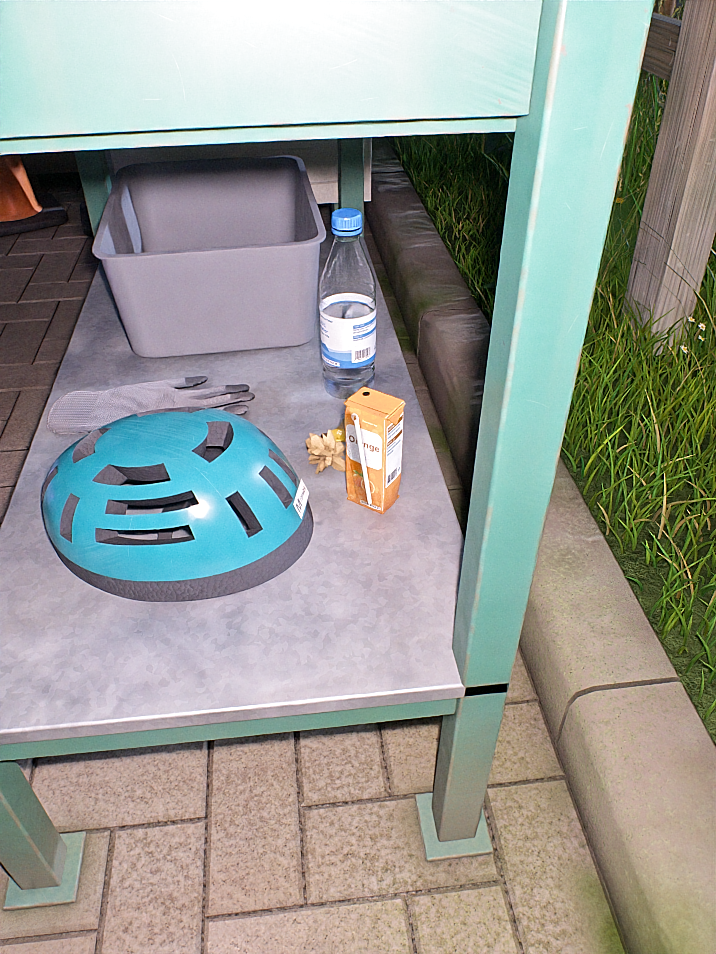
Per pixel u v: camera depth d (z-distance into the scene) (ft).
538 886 2.364
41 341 5.232
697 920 1.986
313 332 3.237
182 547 1.988
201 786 2.639
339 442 2.578
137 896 2.351
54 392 2.964
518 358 1.264
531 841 2.476
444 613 2.059
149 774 2.677
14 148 1.082
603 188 1.090
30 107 0.992
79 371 3.088
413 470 2.553
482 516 1.536
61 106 0.996
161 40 0.960
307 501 2.295
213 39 0.967
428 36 0.993
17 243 6.629
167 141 1.101
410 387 2.964
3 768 1.994
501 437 1.372
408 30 0.986
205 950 2.236
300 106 1.031
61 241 6.645
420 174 6.849
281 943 2.244
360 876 2.396
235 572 2.062
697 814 2.215
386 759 2.728
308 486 2.492
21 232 6.800
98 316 3.474
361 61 1.004
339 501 2.431
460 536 2.297
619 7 0.938
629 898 2.209
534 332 1.235
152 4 0.933
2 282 5.977
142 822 2.548
